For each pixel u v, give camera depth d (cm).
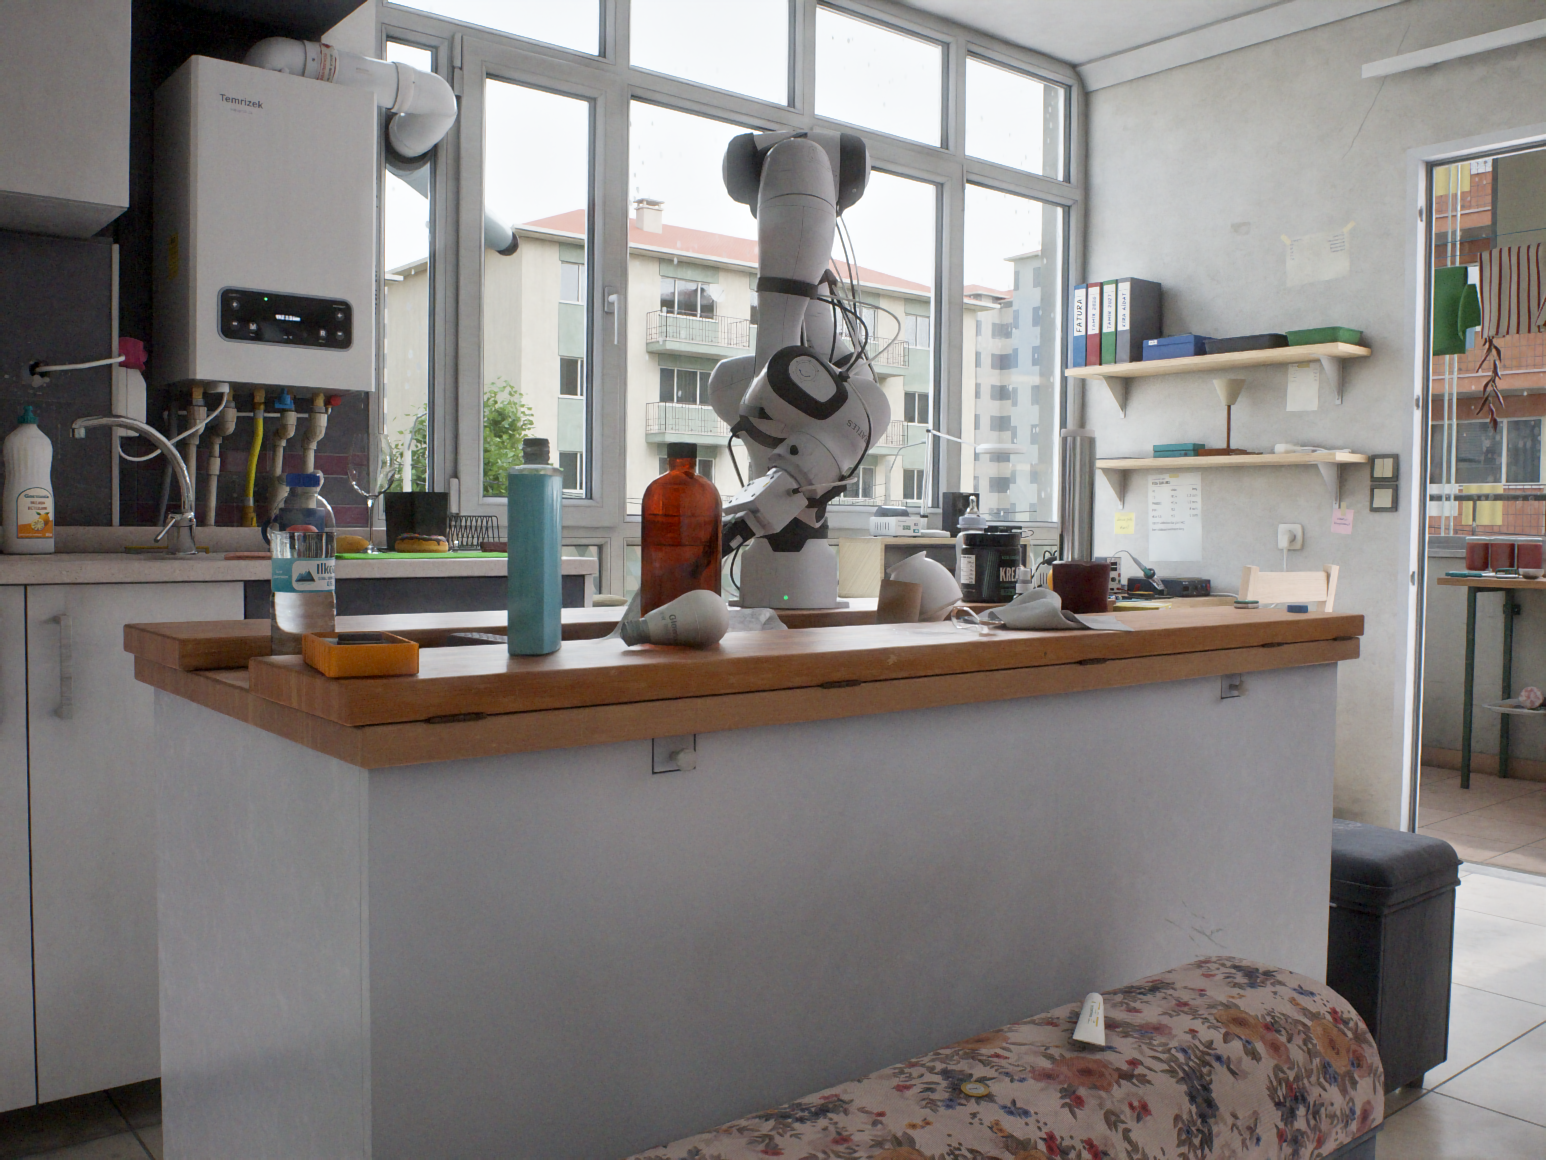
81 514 248.3
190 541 240.6
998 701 153.6
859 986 141.3
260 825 127.1
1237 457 410.0
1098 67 465.2
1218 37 430.1
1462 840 412.4
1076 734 162.9
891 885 143.7
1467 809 459.1
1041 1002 160.8
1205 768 181.1
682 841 125.9
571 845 118.2
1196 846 180.5
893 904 144.0
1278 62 417.4
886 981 143.8
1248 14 416.4
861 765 140.2
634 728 118.8
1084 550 219.0
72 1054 196.3
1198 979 151.7
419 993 109.5
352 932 109.3
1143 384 459.8
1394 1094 224.4
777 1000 134.1
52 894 194.0
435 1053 110.6
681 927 126.2
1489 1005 266.9
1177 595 426.0
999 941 155.4
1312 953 202.0
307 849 117.1
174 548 239.6
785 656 129.6
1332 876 213.6
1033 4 415.0
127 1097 217.5
